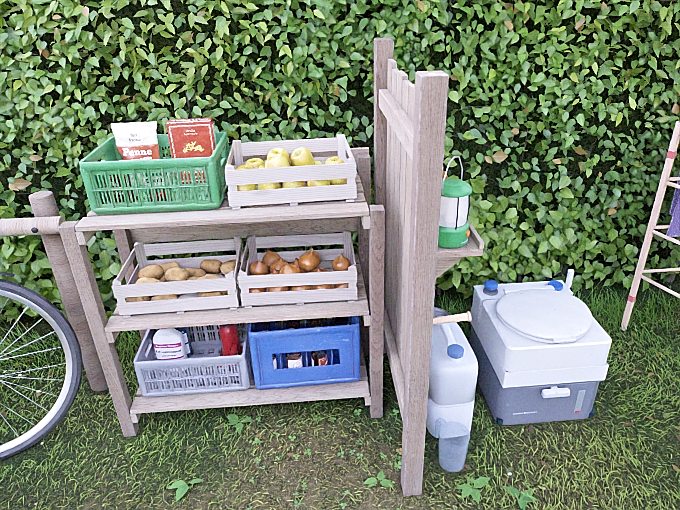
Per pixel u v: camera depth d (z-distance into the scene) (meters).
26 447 1.877
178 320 1.743
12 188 2.150
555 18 2.019
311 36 1.936
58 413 1.906
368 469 1.791
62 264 1.883
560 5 1.973
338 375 1.969
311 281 1.761
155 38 1.984
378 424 1.971
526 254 2.415
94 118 2.015
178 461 1.840
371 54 2.058
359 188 1.762
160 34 1.978
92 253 2.389
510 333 1.853
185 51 1.931
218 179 1.642
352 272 1.754
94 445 1.912
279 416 2.019
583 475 1.747
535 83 2.099
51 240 1.834
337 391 1.949
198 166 1.554
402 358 1.809
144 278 1.790
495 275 2.532
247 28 1.939
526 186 2.488
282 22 1.915
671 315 2.513
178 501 1.697
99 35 1.815
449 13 2.080
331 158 1.820
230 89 2.167
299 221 2.048
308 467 1.805
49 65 1.916
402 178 1.599
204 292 1.777
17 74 1.955
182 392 1.937
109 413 2.054
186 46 2.017
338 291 1.786
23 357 2.284
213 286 1.738
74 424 2.006
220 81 2.023
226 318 1.746
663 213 2.666
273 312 1.771
